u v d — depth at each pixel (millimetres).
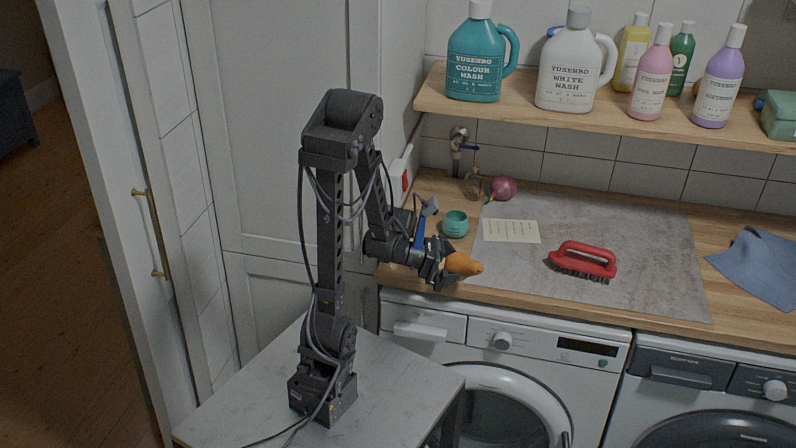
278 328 1846
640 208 1839
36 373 2470
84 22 1175
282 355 1322
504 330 1563
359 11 1275
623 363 1538
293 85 1407
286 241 1651
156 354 1594
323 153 972
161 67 1326
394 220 1292
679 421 1583
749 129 1496
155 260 1524
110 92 1274
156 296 1553
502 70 1549
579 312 1494
